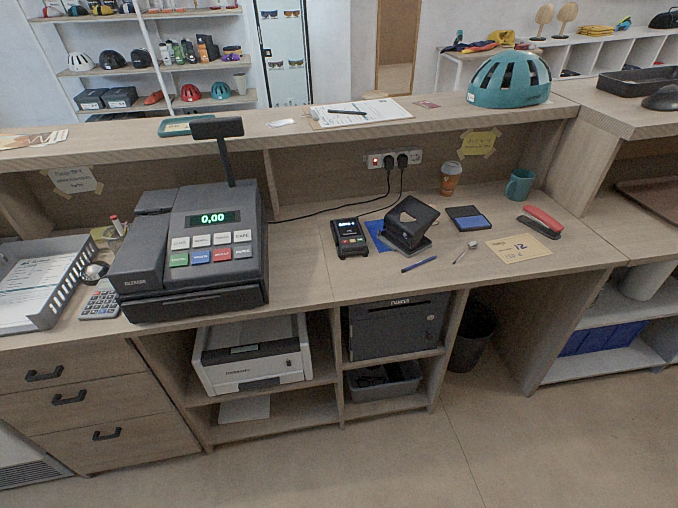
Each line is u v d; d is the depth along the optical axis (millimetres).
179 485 1390
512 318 1630
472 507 1300
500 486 1347
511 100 1116
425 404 1507
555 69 4029
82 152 990
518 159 1432
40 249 1138
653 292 1408
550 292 1358
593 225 1174
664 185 1344
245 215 972
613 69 4147
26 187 1181
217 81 3974
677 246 1077
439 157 1368
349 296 966
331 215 1282
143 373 1035
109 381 1033
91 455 1278
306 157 1281
